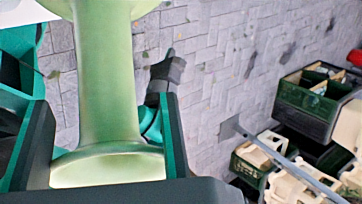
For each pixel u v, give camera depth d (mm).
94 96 194
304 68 3557
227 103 2842
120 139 175
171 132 152
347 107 2950
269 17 2712
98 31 215
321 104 3327
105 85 197
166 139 149
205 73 2449
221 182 126
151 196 116
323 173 3247
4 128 594
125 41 222
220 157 3161
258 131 3489
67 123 1801
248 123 3257
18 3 573
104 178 212
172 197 116
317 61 3726
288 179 3030
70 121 1809
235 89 2826
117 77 202
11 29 779
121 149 159
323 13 3354
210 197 117
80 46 216
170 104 166
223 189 124
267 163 3351
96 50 208
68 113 1778
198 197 117
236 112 3005
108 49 209
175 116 160
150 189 118
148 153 166
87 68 205
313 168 3228
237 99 2919
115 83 199
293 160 3322
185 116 2504
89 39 213
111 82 199
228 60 2578
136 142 168
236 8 2372
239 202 128
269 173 3025
